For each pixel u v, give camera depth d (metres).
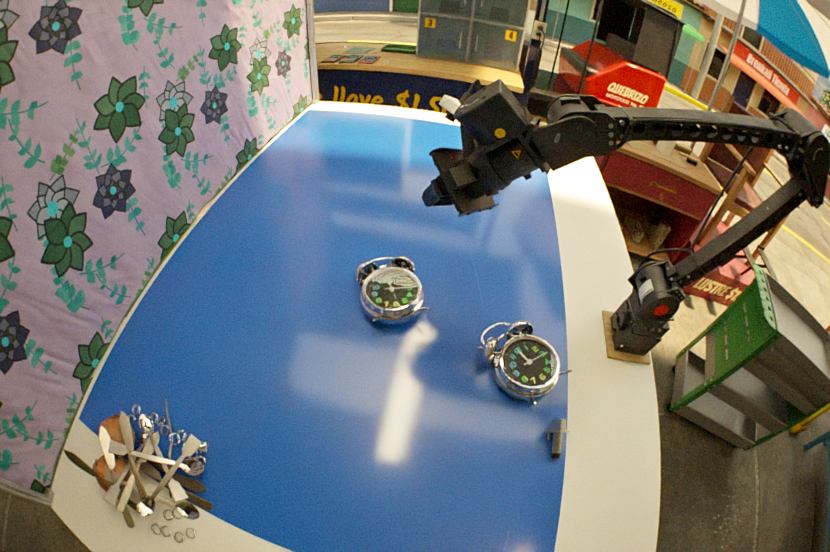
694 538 0.817
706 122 0.237
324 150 0.996
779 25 0.729
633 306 0.556
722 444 1.099
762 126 0.215
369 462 0.463
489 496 0.434
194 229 0.756
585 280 0.717
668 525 0.897
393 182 0.895
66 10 0.189
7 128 0.189
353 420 0.504
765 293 0.749
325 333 0.600
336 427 0.494
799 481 0.770
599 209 0.900
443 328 0.620
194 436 0.452
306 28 1.003
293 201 0.830
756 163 1.414
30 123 0.235
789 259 2.238
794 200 0.251
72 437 0.385
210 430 0.464
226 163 0.857
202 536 0.349
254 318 0.608
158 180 0.611
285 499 0.412
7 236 0.245
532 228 0.811
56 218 0.355
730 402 0.930
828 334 0.631
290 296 0.646
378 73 1.402
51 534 0.562
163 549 0.314
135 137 0.503
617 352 0.590
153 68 0.472
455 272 0.706
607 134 0.307
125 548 0.289
